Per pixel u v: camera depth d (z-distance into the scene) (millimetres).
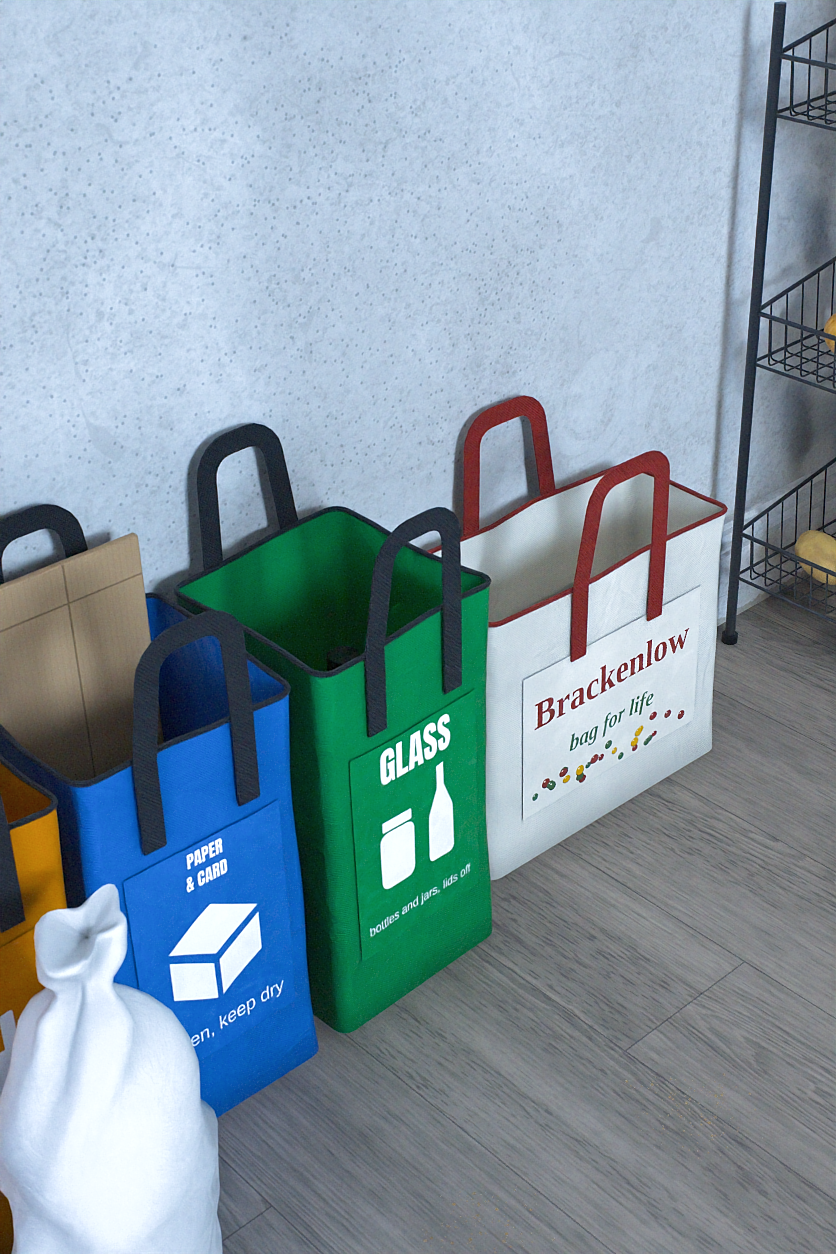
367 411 1826
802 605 2249
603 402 2084
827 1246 1544
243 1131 1671
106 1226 1321
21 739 1617
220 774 1511
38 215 1479
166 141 1537
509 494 2031
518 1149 1643
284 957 1663
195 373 1654
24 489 1573
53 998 1330
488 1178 1616
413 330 1827
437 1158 1637
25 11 1403
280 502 1757
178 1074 1356
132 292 1572
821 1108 1676
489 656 1816
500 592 2034
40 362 1534
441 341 1861
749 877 1961
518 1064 1733
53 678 1614
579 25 1823
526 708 1882
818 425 2422
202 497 1685
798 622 2407
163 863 1506
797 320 2292
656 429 2175
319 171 1664
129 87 1492
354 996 1757
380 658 1586
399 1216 1582
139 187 1536
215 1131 1461
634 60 1899
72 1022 1329
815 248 2258
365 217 1724
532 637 1842
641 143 1957
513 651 1830
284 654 1574
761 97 2069
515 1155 1637
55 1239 1361
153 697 1411
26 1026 1344
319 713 1576
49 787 1454
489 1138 1655
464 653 1680
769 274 2212
